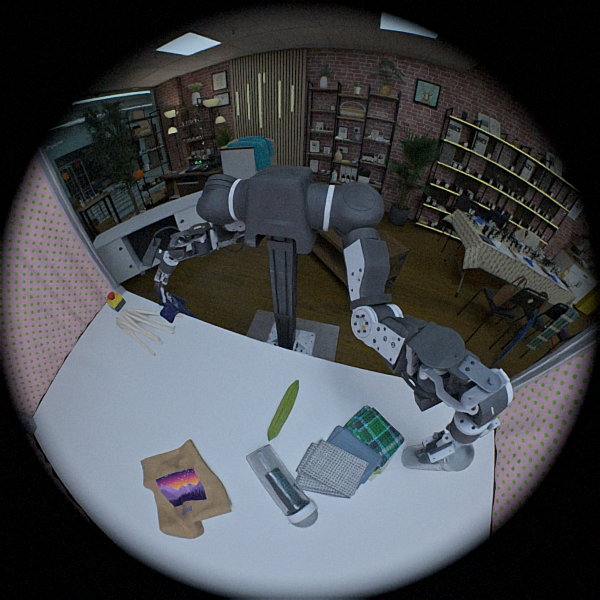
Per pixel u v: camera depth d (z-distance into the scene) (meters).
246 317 1.627
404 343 0.250
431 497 0.322
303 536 0.287
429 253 2.343
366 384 0.568
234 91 2.017
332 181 2.761
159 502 0.294
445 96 1.320
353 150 2.446
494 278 2.131
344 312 1.682
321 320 1.626
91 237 2.312
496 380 0.136
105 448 0.357
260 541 0.272
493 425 0.186
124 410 0.455
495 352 1.383
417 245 2.442
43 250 0.372
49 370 0.431
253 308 1.687
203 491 0.336
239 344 0.648
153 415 0.466
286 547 0.264
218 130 2.629
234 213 0.389
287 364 0.610
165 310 0.683
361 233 0.336
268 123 2.398
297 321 1.047
